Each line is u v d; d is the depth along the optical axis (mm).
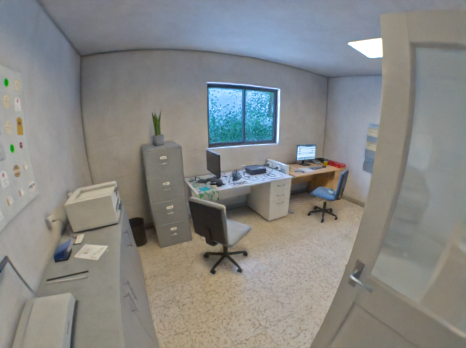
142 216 2812
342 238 2737
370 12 1004
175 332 1381
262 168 3186
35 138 818
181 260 2288
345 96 3516
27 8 323
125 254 1229
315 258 2349
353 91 3319
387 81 496
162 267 2142
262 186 3164
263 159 3624
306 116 3800
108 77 1889
